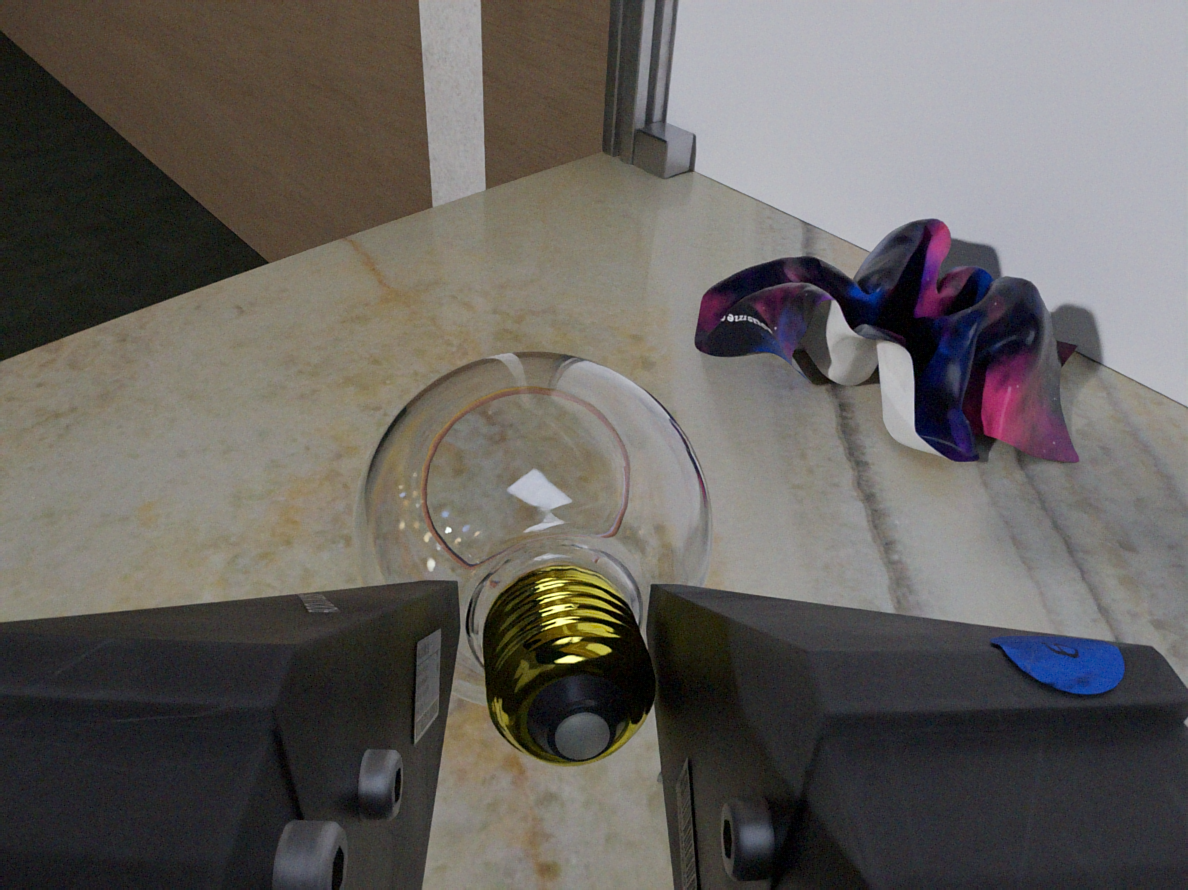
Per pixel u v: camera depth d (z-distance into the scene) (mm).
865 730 50
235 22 1667
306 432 468
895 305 560
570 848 303
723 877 76
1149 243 509
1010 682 51
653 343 552
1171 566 425
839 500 450
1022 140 541
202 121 2054
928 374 471
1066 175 530
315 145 1628
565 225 671
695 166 763
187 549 399
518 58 1076
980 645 56
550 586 133
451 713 343
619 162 772
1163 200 492
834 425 498
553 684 118
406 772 92
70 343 520
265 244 2077
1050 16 494
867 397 521
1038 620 394
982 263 600
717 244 661
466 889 290
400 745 88
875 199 643
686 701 100
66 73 2949
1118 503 460
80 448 448
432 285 592
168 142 2338
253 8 1580
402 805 90
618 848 304
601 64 973
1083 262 546
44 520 407
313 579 391
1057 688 51
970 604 400
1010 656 53
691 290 606
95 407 474
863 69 602
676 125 757
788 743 56
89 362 506
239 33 1675
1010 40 518
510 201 699
